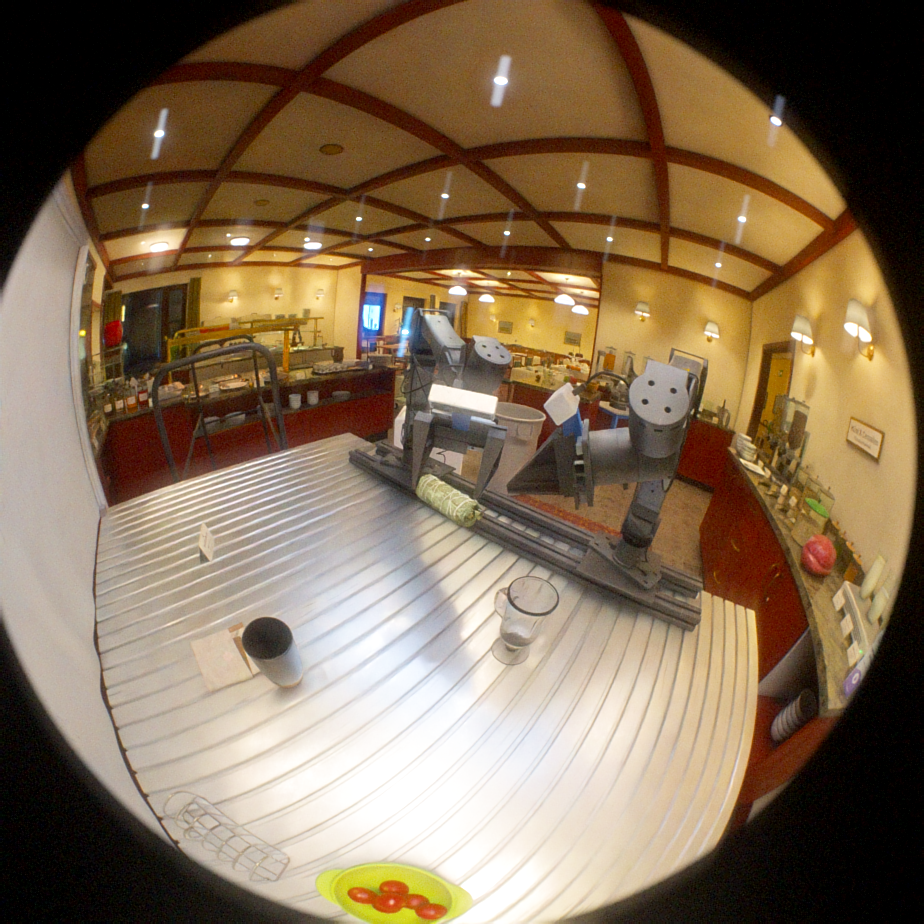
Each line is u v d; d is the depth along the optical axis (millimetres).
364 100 874
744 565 1046
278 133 1085
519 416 2980
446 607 546
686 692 315
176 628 351
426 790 231
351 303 7189
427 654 445
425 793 226
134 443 1452
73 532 289
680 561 1947
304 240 4313
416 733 310
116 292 2789
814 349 947
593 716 332
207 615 408
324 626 466
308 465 1011
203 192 1563
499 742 300
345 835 137
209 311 4925
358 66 563
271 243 4146
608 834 117
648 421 227
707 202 1176
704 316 3028
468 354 499
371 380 3549
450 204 2918
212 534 612
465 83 777
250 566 555
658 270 3219
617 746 261
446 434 490
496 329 11808
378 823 167
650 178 1298
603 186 1736
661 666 386
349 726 304
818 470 905
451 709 353
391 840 143
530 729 318
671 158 860
